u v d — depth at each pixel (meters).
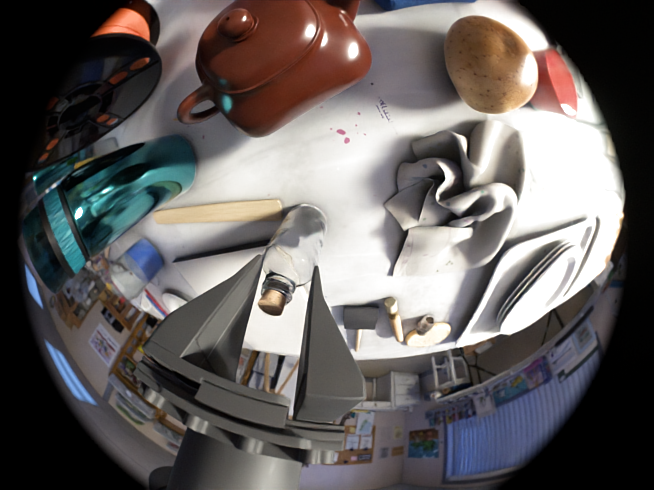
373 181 0.144
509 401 0.682
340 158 0.138
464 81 0.060
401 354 0.329
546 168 0.085
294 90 0.071
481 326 0.242
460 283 0.193
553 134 0.059
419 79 0.090
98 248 0.061
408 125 0.113
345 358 0.057
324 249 0.192
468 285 0.193
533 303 0.167
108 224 0.066
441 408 1.499
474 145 0.094
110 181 0.062
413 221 0.147
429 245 0.149
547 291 0.147
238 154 0.145
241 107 0.076
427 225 0.148
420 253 0.160
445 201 0.115
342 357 0.058
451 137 0.095
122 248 0.302
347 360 0.057
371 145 0.128
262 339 0.342
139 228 0.233
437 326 0.242
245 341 0.406
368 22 0.068
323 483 0.896
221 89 0.062
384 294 0.219
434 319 0.225
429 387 2.058
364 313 0.231
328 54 0.057
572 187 0.072
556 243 0.119
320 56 0.057
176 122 0.127
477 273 0.180
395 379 2.213
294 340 0.315
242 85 0.060
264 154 0.143
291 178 0.153
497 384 0.851
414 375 2.334
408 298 0.218
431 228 0.144
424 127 0.111
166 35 0.058
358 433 1.730
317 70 0.063
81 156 0.109
